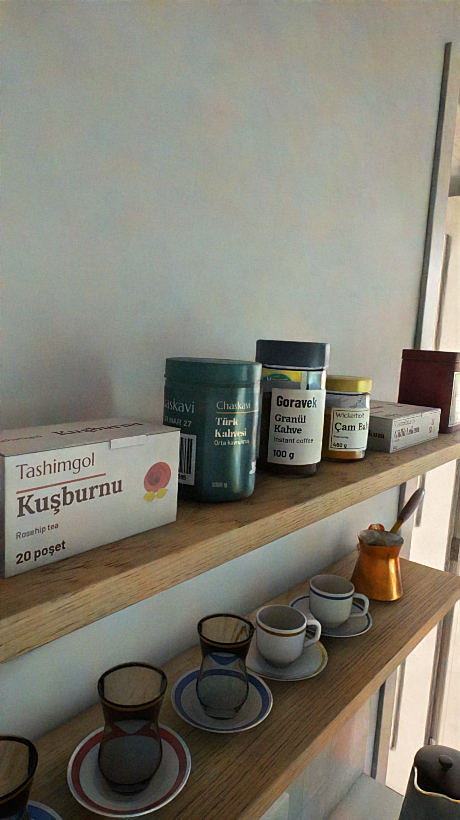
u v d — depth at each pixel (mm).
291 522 449
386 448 688
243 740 534
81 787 452
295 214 746
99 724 545
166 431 379
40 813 423
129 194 526
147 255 554
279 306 745
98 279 512
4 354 450
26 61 432
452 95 1087
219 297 647
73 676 551
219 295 647
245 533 400
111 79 494
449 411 859
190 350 620
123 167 517
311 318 813
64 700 546
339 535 983
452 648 2053
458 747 2061
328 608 726
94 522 339
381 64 876
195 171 590
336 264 849
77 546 331
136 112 520
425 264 1115
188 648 689
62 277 482
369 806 1118
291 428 528
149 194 545
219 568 717
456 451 783
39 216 458
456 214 1899
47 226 465
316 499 478
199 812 451
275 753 520
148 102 530
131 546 348
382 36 867
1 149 426
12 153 433
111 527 350
